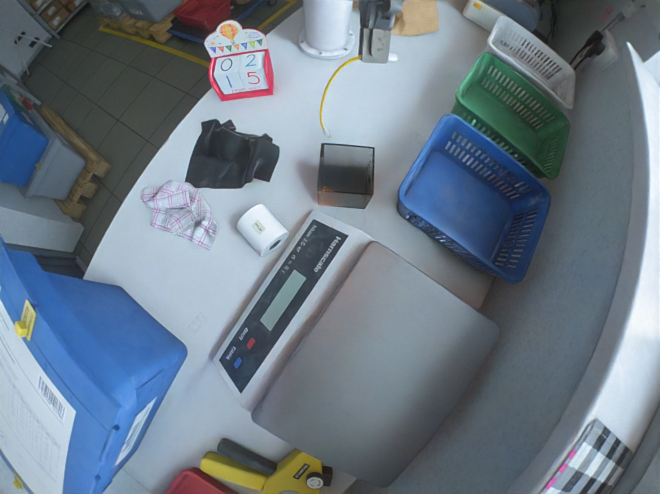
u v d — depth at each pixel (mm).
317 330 304
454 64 470
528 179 355
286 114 448
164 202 403
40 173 879
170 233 421
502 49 477
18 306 160
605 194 264
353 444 286
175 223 418
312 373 297
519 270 337
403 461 282
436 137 394
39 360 154
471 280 416
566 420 141
